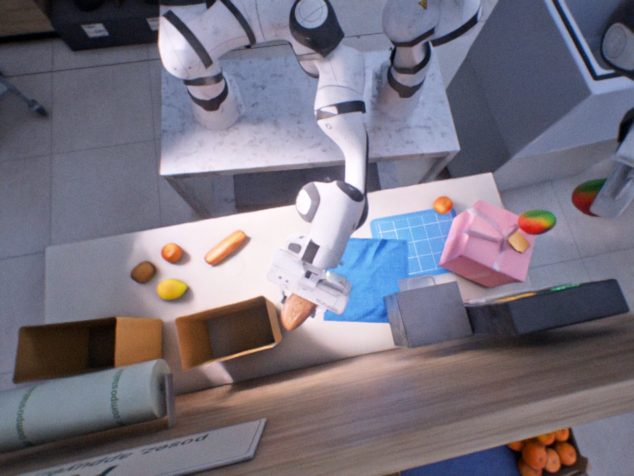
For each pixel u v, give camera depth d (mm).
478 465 933
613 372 380
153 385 547
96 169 1964
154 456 399
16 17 1973
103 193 1927
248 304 886
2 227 1845
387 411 406
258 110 1145
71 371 874
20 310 1736
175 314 990
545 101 1186
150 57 2190
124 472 363
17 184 1915
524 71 1248
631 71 426
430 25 830
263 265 1042
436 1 809
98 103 2080
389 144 1137
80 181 1939
